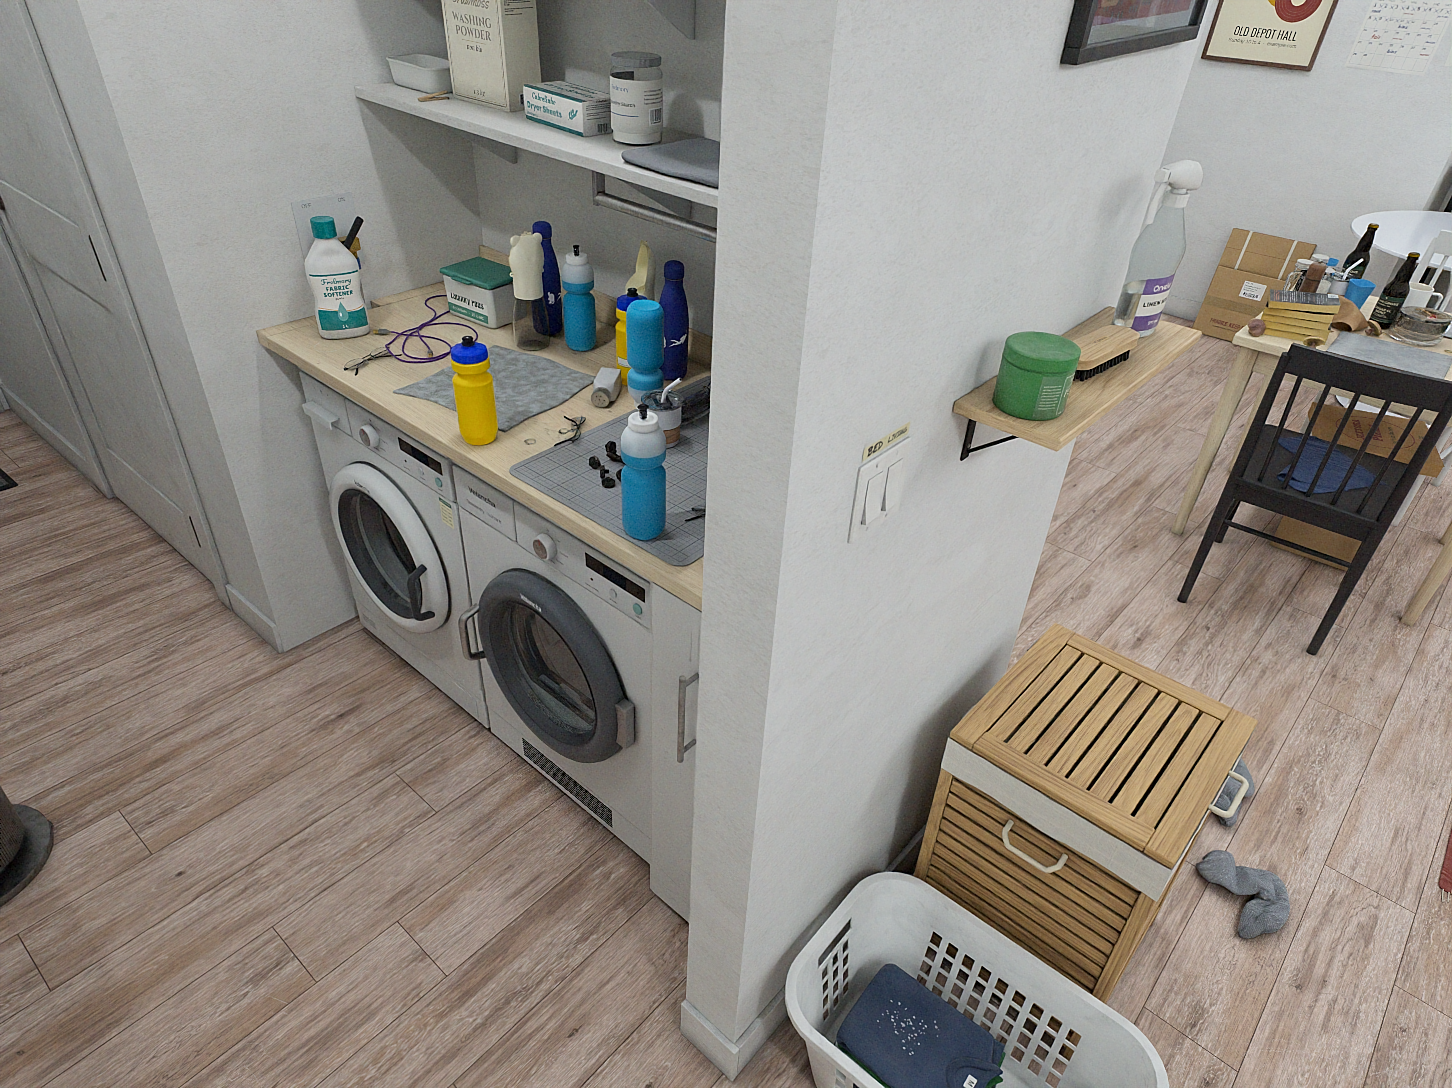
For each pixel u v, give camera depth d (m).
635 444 1.468
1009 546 1.744
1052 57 1.077
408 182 2.347
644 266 2.101
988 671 2.005
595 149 1.791
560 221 2.328
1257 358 2.943
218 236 2.071
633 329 1.804
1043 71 1.075
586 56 2.047
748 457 1.053
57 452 3.457
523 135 1.854
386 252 2.379
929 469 1.307
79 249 2.356
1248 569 3.180
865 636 1.386
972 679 1.934
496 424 1.822
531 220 2.402
